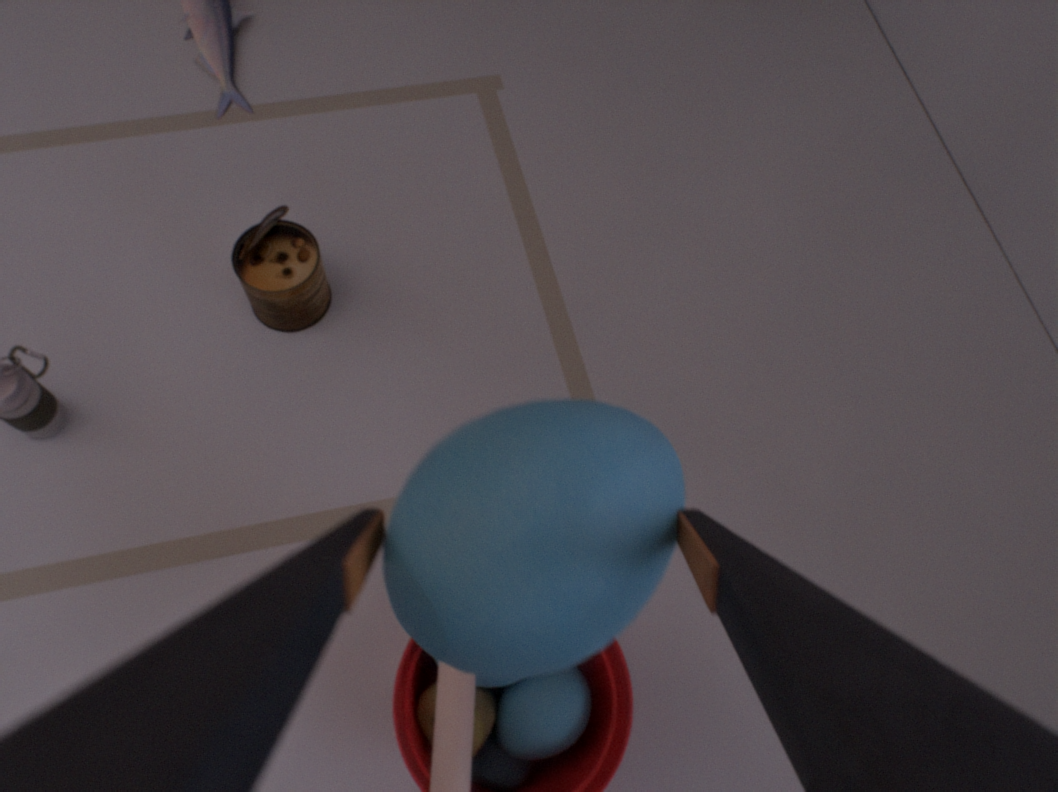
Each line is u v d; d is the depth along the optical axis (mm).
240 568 641
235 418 693
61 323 714
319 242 775
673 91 905
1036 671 670
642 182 846
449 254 784
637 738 618
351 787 585
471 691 392
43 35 848
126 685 95
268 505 664
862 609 678
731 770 615
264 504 664
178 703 91
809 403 755
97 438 674
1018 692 662
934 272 834
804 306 800
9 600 614
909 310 811
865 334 794
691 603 665
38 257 739
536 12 935
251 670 99
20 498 647
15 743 83
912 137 912
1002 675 666
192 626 112
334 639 626
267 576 132
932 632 675
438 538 150
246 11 870
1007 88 813
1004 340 807
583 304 776
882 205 865
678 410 738
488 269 782
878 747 82
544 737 495
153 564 636
